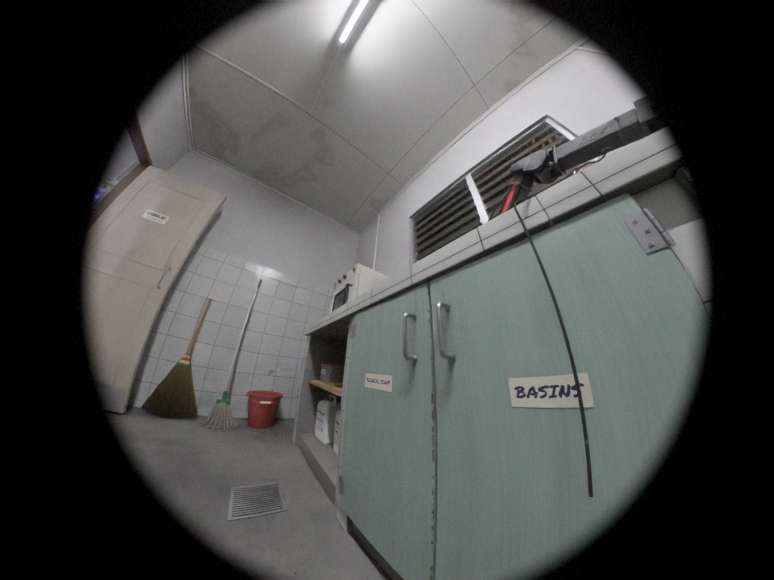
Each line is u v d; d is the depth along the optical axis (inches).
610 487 3.70
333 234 97.55
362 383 19.60
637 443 3.68
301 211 87.01
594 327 6.31
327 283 85.89
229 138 53.54
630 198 5.76
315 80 41.55
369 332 21.72
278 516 14.66
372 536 10.88
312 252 85.04
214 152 57.16
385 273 69.98
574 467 4.99
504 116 42.73
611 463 4.06
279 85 41.04
